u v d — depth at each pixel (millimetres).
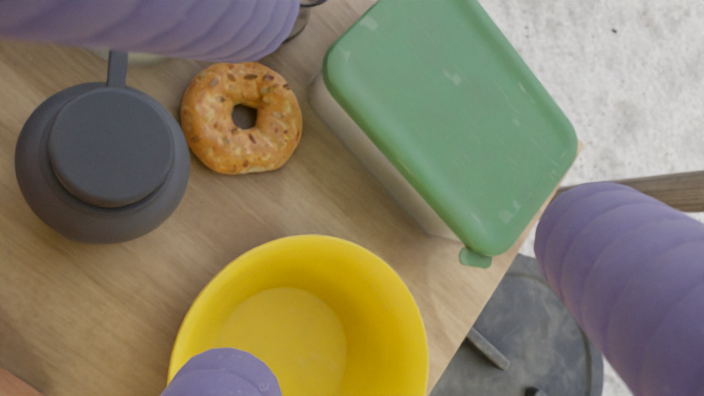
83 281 406
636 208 53
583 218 57
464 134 443
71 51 412
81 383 402
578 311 52
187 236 437
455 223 434
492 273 548
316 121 485
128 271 418
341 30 499
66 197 233
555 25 1643
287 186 471
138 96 223
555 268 58
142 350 419
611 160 1700
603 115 1698
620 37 1746
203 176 444
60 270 401
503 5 1571
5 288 387
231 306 436
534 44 1607
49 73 405
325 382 470
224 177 451
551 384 833
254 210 459
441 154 434
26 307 391
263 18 51
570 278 54
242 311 446
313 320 469
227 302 425
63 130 211
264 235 461
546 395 802
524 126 468
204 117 419
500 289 807
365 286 452
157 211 259
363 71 411
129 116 221
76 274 405
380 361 463
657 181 663
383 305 453
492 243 445
